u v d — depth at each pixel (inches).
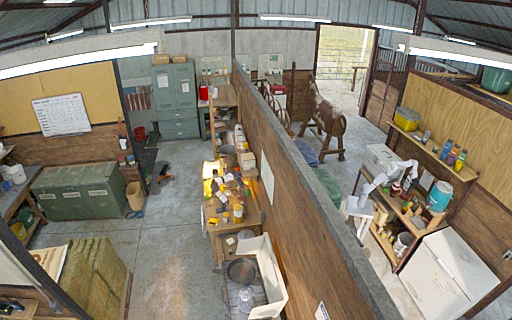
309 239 47.89
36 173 125.47
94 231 129.51
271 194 78.08
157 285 104.70
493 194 74.16
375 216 129.82
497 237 71.40
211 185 96.27
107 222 136.68
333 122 176.49
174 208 150.94
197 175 181.22
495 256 71.44
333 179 60.75
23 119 113.62
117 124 130.47
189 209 150.76
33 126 117.40
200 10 190.32
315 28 214.27
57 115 117.88
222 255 86.42
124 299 92.10
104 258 84.16
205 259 119.63
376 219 129.00
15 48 130.39
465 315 81.72
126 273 101.75
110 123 128.96
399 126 116.22
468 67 231.95
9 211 96.80
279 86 221.66
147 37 28.33
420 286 89.48
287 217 62.49
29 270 42.14
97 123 127.03
